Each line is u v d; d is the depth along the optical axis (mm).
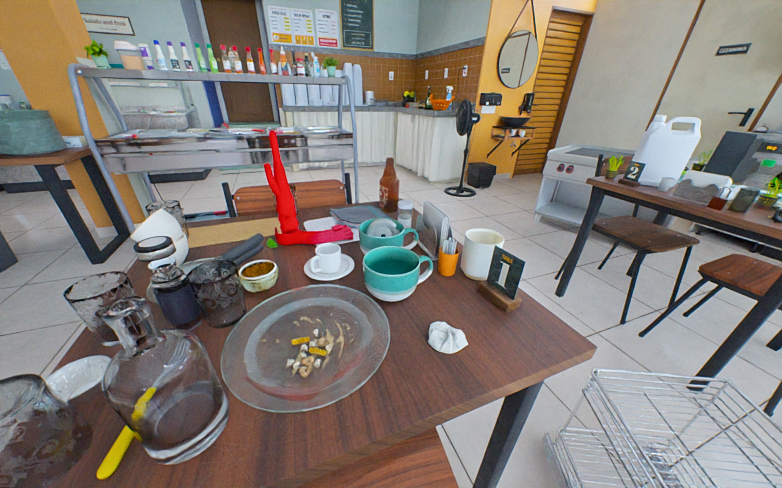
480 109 3629
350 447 321
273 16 3927
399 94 5009
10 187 3288
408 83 4978
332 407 362
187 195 3356
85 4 3283
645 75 3203
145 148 1906
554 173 2488
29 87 1843
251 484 289
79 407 356
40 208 2910
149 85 3325
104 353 429
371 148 4748
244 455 312
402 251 581
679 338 1473
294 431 335
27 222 2601
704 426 1076
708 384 1174
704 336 1489
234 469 300
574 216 2648
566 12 3501
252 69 2116
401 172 4547
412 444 592
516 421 573
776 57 2370
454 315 518
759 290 1100
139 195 2377
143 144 1892
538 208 2823
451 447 996
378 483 532
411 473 547
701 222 1100
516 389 413
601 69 3610
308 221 882
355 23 4296
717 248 2386
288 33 4070
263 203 992
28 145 1651
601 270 2046
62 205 1779
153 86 3331
